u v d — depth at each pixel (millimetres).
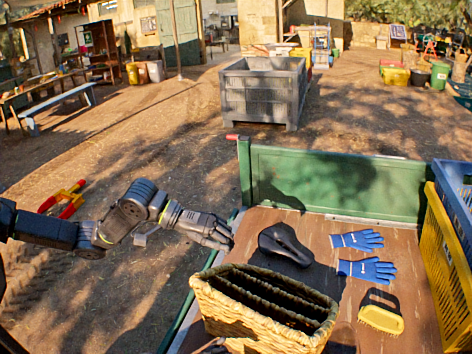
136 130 4011
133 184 570
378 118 3859
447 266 708
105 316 1476
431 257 855
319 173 1157
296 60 4197
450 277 693
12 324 1344
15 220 601
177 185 2682
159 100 5305
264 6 7084
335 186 1162
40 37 11005
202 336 784
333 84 5575
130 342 1338
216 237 560
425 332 693
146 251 1952
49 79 4865
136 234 531
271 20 7219
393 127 3561
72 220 2285
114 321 1447
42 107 4262
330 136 3403
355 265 958
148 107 4970
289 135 3494
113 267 1821
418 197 1057
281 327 542
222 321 689
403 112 4055
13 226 596
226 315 640
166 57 8420
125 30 8660
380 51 10151
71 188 2620
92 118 4772
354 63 7684
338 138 3343
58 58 10133
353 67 7148
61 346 1272
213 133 3697
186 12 7657
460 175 845
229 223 1267
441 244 774
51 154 3565
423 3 22373
